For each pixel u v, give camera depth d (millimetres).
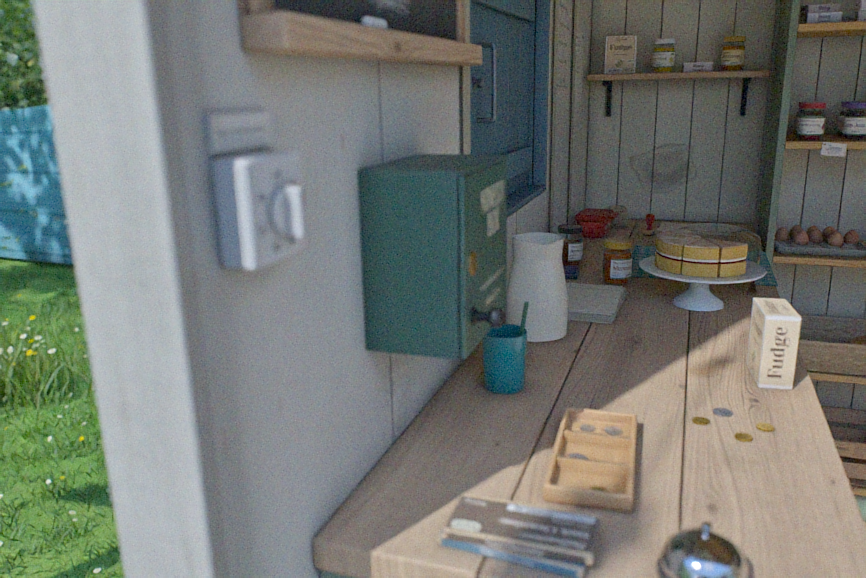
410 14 910
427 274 827
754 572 712
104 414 604
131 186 533
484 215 875
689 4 2347
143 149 521
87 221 556
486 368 1137
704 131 2431
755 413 1053
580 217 2262
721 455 937
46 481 3170
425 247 819
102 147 532
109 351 583
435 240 812
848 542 756
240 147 599
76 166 545
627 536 773
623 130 2517
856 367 2183
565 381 1198
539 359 1277
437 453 956
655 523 795
